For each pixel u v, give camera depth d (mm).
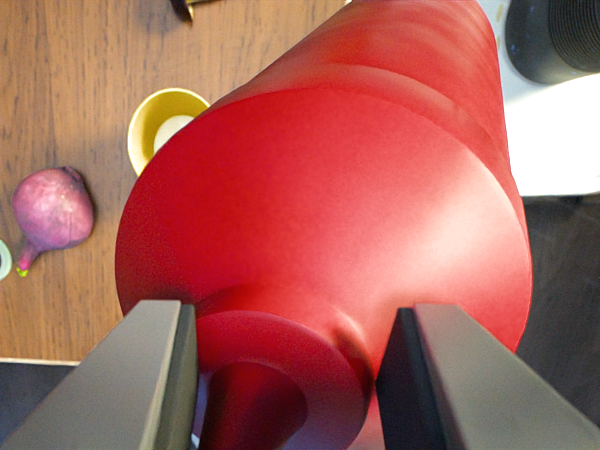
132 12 442
